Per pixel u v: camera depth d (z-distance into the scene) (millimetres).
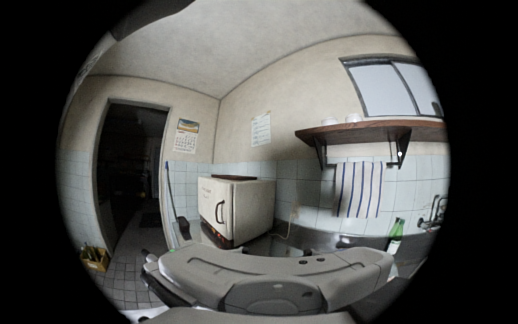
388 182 266
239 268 64
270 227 681
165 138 1059
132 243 757
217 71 974
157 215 2001
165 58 576
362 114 373
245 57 794
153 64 574
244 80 1161
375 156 332
